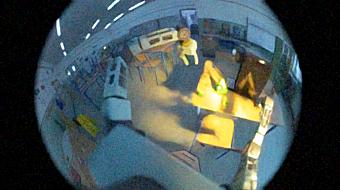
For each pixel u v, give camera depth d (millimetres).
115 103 242
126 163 104
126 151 120
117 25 5219
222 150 926
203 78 901
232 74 861
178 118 1474
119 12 2969
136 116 1657
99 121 1712
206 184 64
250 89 531
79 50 3961
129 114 276
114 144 130
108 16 2665
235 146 886
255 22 947
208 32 2207
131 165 101
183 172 87
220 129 770
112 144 130
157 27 4689
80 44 3800
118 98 264
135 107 1822
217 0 1250
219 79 846
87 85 1620
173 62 2839
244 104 577
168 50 2508
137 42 327
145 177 85
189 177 79
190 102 1648
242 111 544
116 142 133
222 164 775
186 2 2621
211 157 909
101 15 1961
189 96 1750
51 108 549
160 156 110
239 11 1121
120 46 323
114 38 6593
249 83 511
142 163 104
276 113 348
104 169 89
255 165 112
